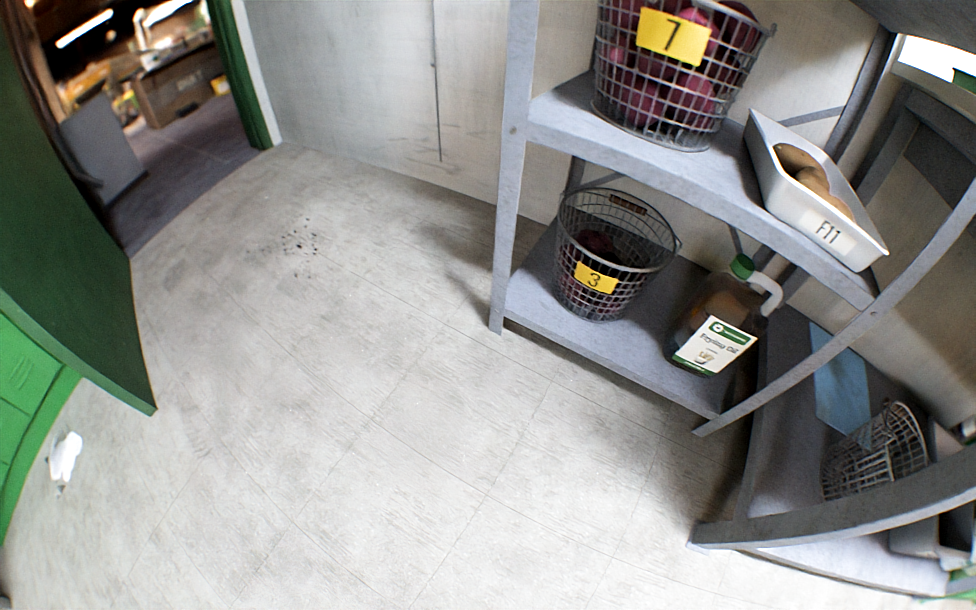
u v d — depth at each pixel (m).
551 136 0.390
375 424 0.693
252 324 0.833
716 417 0.591
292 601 0.439
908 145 0.220
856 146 0.355
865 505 0.176
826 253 0.274
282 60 1.068
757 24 0.192
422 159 1.159
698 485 0.601
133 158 1.353
